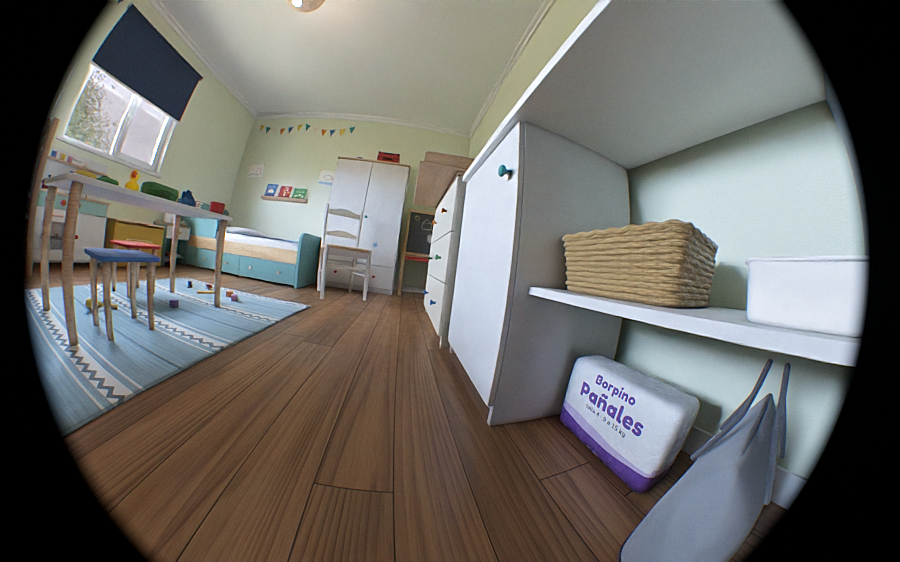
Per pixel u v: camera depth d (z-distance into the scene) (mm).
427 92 2341
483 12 1181
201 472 136
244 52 1289
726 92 159
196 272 1418
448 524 205
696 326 140
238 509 120
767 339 63
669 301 228
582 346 543
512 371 499
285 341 764
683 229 212
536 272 512
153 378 230
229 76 1552
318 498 205
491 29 1347
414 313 1741
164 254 1217
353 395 543
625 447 266
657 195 501
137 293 528
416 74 2034
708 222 336
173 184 1359
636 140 442
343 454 322
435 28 1400
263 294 1382
